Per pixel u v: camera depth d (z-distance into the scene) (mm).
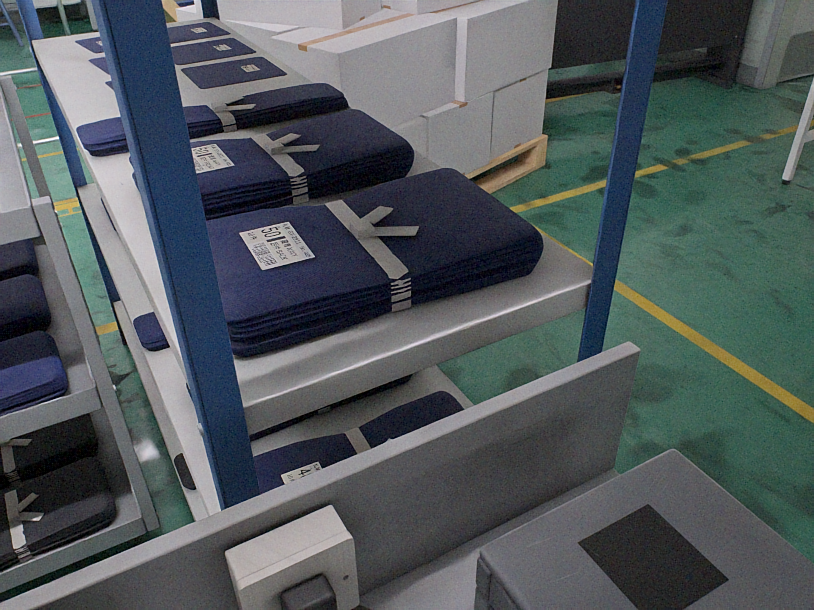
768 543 503
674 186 3019
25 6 1626
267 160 935
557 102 3940
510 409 588
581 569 488
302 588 490
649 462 568
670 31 3735
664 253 2556
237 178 869
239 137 1125
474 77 2610
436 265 707
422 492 585
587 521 521
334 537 500
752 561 491
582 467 700
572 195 2960
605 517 524
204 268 510
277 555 489
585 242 2631
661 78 4029
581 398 635
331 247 735
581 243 2625
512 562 493
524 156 3188
